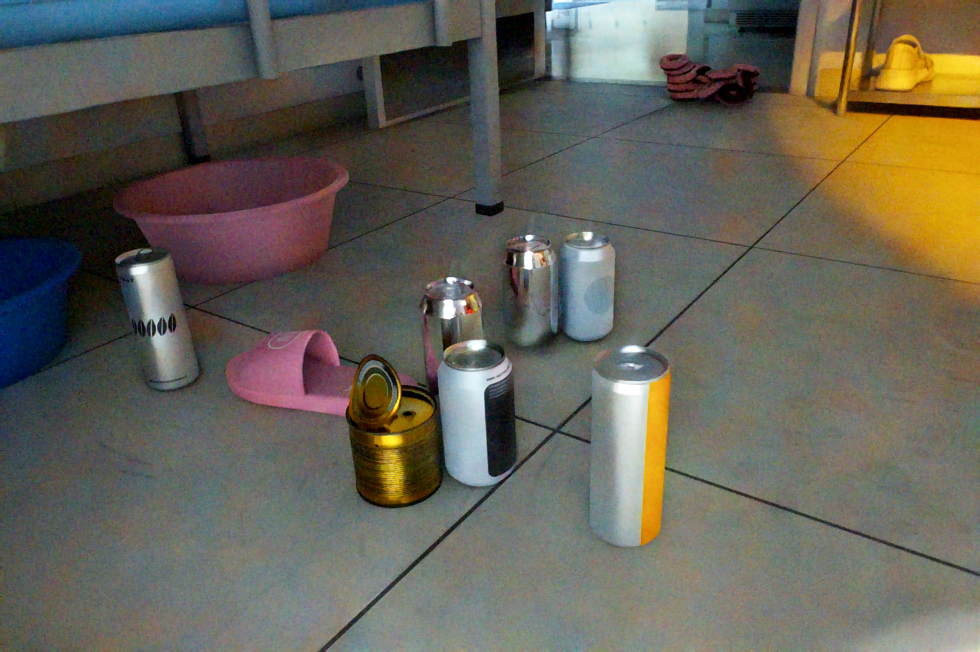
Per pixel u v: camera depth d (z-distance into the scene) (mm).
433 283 793
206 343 973
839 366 846
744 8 3972
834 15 2213
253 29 881
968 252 1130
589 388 829
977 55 2053
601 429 563
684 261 1150
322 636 539
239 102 1969
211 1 895
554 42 4056
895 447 708
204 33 850
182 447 762
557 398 813
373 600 568
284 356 806
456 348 673
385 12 1067
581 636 529
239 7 926
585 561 594
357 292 1100
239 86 1958
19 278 1043
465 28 1217
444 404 653
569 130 2034
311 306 1063
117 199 1150
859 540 601
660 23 4781
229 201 1357
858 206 1347
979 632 517
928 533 604
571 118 2179
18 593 591
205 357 937
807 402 783
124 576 602
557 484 681
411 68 2199
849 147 1729
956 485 655
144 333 825
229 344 967
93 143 1687
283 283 1145
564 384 839
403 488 653
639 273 1115
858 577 566
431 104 2314
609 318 917
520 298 882
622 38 4079
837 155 1670
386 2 1128
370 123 2142
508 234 1298
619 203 1428
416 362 900
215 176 1342
